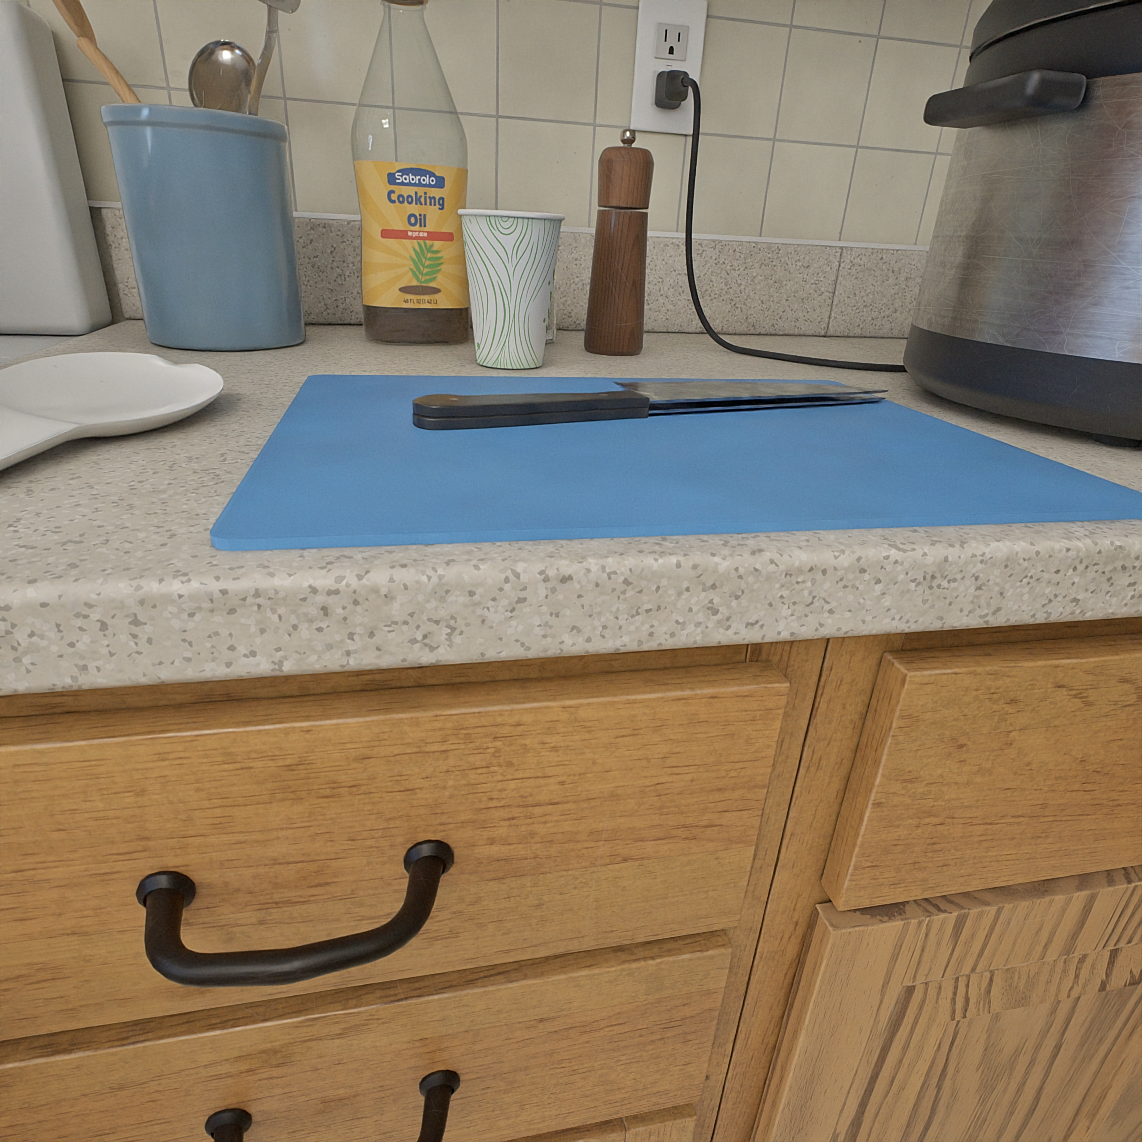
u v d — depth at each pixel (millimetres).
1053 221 402
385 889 302
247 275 559
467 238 528
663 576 246
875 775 336
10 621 208
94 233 680
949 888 383
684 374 582
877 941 390
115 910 278
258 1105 345
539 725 281
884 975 406
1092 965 461
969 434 418
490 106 710
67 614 211
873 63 763
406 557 236
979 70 445
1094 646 339
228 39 647
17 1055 306
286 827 278
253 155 536
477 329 557
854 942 386
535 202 754
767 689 297
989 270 440
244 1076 334
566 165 745
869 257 839
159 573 217
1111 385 399
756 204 800
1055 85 369
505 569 235
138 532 244
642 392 437
